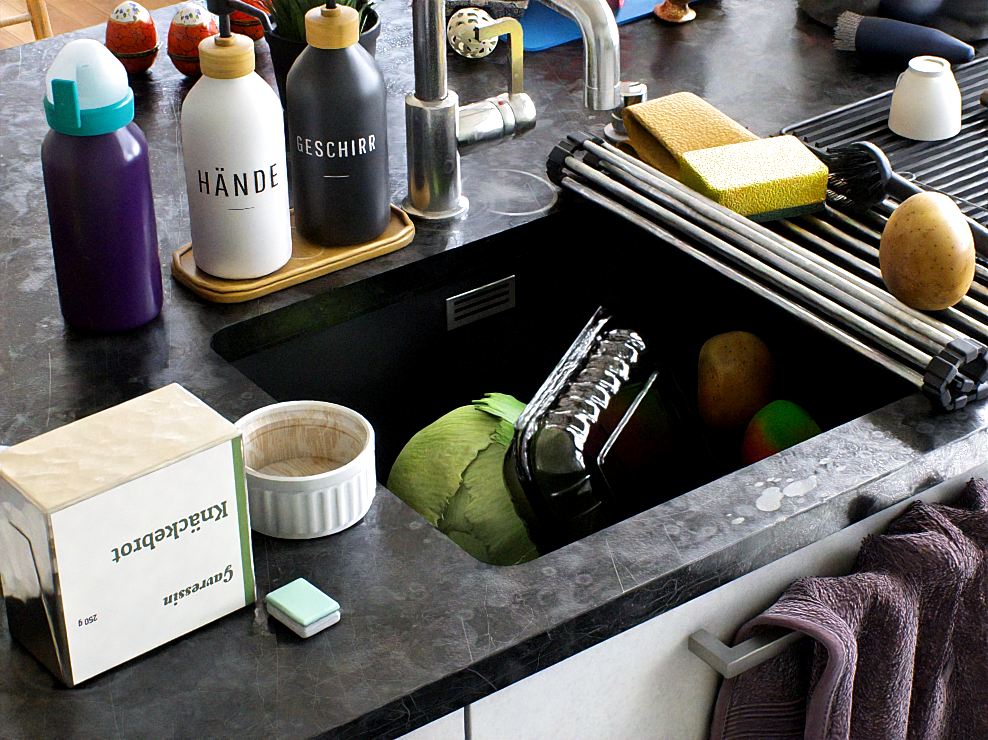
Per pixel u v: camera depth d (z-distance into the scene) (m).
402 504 1.451
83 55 1.556
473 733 1.359
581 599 1.361
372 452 1.427
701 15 2.147
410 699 1.292
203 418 1.311
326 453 1.482
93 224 1.595
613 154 1.788
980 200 1.801
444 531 1.633
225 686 1.295
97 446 1.287
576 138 1.814
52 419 1.545
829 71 2.030
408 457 1.655
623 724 1.441
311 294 1.691
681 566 1.389
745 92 1.993
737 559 1.418
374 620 1.346
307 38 1.680
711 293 1.943
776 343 1.914
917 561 1.479
